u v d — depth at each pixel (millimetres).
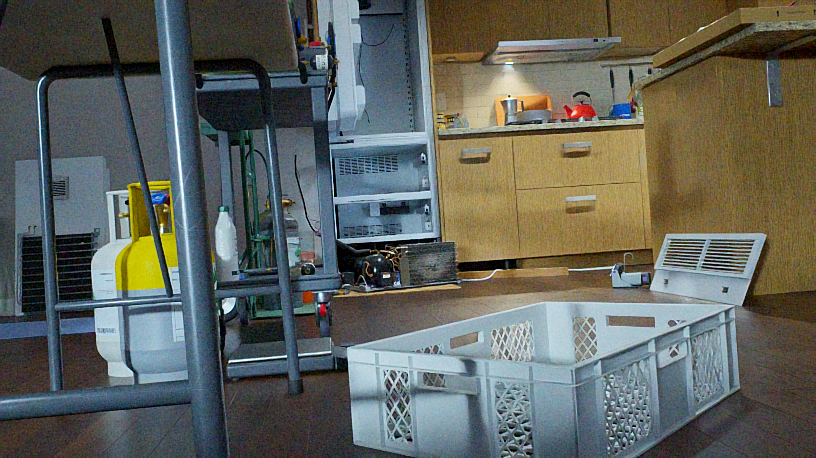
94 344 2524
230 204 2802
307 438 1169
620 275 3300
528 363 901
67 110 4073
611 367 946
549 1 4761
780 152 2636
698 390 1174
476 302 3029
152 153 4121
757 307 2308
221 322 2152
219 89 2088
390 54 4861
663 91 3023
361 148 4384
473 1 4706
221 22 1219
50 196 1442
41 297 3842
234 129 2815
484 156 4361
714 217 2692
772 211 2631
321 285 2115
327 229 2126
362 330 2408
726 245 2578
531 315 1507
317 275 2114
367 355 1102
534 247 4390
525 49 4706
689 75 2803
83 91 4083
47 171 1437
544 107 5029
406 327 2407
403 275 3910
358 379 1118
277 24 1252
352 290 4033
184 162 526
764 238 2377
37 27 1177
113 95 4100
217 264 2146
